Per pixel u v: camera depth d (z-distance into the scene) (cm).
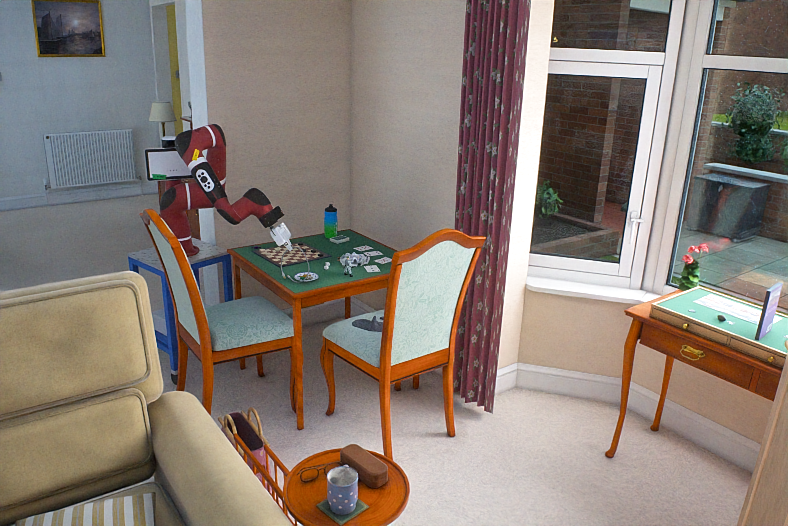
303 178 366.2
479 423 297.0
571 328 312.5
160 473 188.8
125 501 161.6
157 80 695.5
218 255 323.2
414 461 267.8
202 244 337.6
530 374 325.1
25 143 641.2
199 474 162.2
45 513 156.7
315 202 375.9
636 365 306.2
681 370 285.8
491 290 283.6
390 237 360.2
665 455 274.9
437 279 248.8
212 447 171.8
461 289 261.7
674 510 240.4
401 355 257.8
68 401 168.9
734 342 217.8
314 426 290.8
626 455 274.7
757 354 211.5
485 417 302.0
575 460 270.7
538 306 313.9
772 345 210.6
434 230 325.3
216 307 294.1
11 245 534.9
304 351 362.9
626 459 271.9
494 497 246.8
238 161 339.2
